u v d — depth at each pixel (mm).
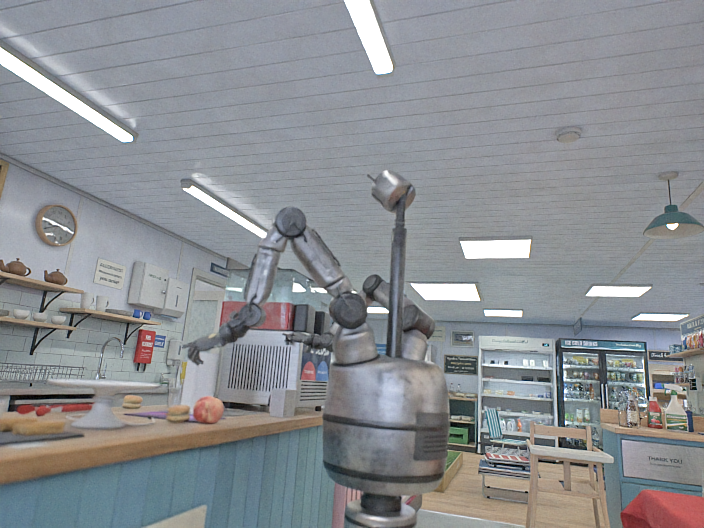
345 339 1452
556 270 5053
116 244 4028
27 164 3279
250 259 5554
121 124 2602
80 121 2634
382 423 1345
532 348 8276
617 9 1623
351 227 4114
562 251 4369
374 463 1333
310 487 2122
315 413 2270
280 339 2175
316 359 2311
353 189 3288
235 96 2281
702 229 2633
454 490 5195
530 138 2466
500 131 2420
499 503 4762
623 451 2773
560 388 8044
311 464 2134
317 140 2644
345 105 2287
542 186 3027
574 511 4683
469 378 9188
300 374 2135
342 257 5156
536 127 2361
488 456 5181
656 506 1718
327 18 1746
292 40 1873
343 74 2057
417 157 2758
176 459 1278
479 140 2521
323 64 2001
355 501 1518
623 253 4299
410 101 2217
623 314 7377
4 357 3143
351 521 1408
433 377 1438
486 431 8168
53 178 3472
